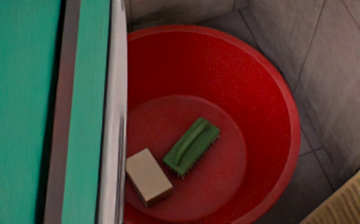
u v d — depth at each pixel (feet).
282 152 4.335
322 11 4.079
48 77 0.333
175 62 4.795
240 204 4.365
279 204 4.614
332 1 3.905
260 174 4.475
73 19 0.384
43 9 0.314
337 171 4.698
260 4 5.052
